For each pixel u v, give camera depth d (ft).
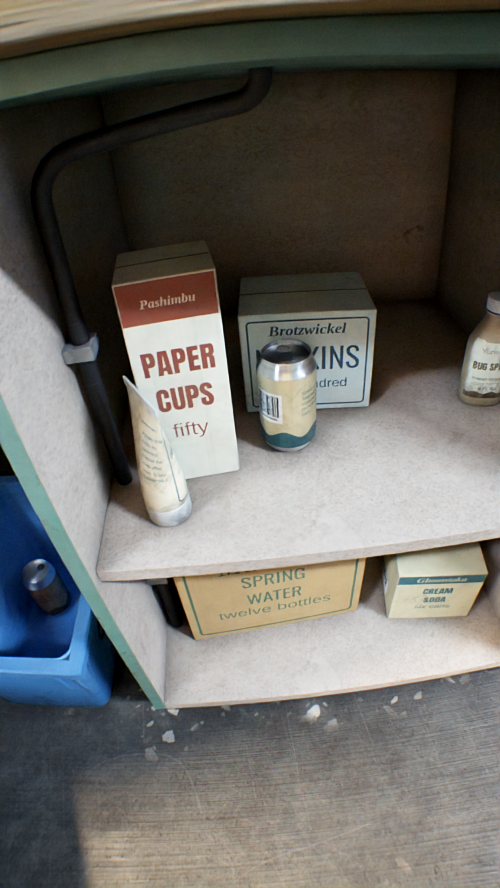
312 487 1.720
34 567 2.845
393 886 1.763
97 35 0.562
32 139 1.230
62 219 1.482
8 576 2.850
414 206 2.455
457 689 2.411
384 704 2.409
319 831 1.961
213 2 0.498
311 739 2.311
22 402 1.125
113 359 2.037
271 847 1.928
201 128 2.165
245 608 2.318
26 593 3.020
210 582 2.133
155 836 1.995
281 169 2.317
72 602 3.070
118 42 0.614
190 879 1.850
